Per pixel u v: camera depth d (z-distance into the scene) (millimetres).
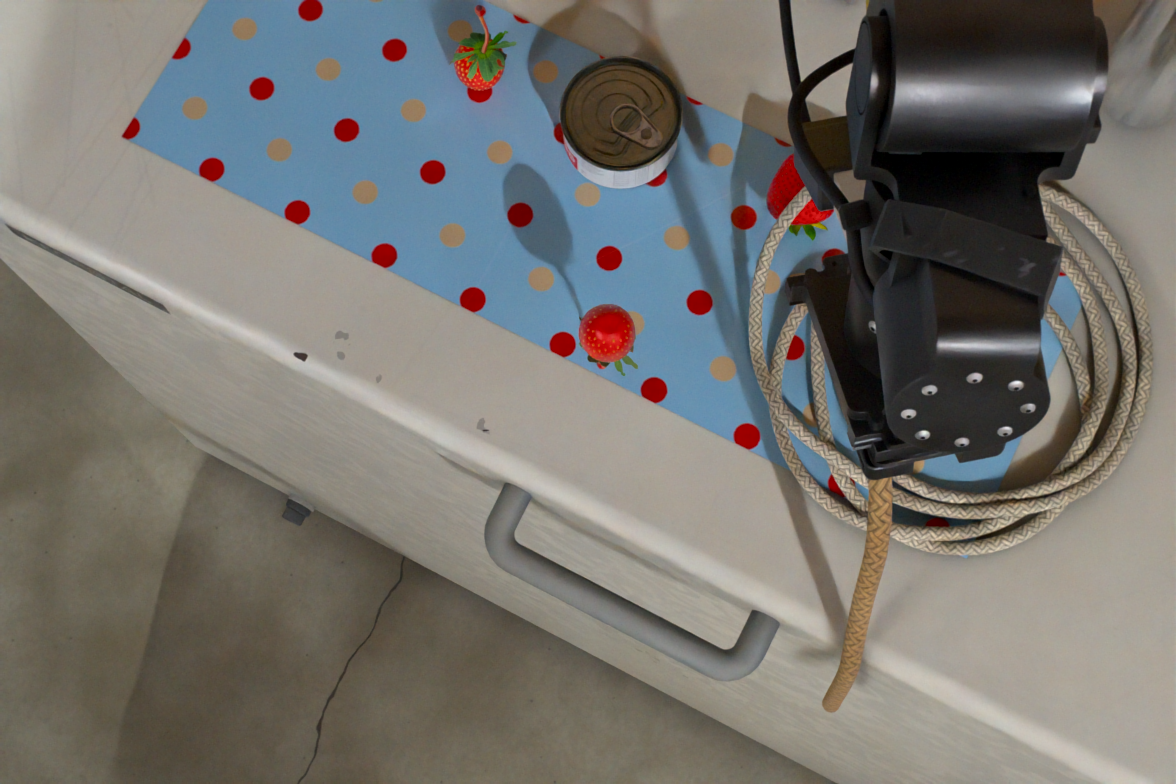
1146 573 933
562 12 1032
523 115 1012
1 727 1762
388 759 1750
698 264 985
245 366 1104
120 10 1035
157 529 1819
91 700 1769
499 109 1013
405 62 1023
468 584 1700
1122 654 920
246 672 1776
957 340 529
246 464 1701
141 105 1016
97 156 1008
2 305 1892
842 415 959
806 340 971
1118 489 946
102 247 992
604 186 995
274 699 1768
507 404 963
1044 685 916
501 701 1765
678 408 960
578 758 1749
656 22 1030
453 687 1770
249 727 1760
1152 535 939
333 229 993
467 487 1107
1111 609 927
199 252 990
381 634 1786
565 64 1021
